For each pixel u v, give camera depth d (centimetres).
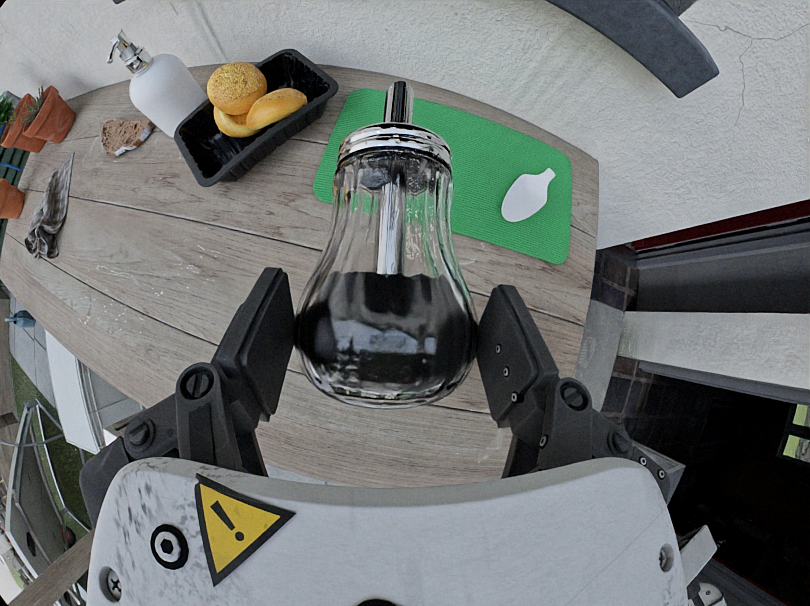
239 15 17.9
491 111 31.9
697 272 90.3
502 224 31.2
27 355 71.9
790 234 32.0
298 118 24.9
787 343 31.0
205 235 27.0
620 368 131.6
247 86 20.5
